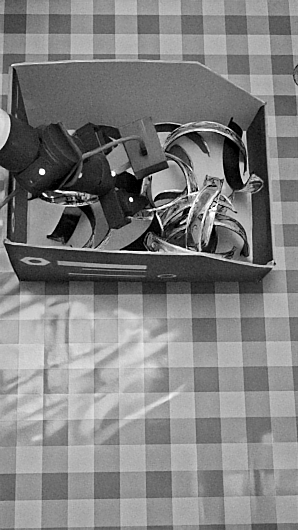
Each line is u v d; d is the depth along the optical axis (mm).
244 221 1153
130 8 1246
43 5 1241
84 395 1083
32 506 1042
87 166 936
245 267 1016
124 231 1142
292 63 1230
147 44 1230
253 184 1076
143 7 1247
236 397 1090
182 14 1246
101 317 1113
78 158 894
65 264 1002
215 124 1146
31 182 880
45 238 1135
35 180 882
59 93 1077
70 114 1138
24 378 1086
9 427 1068
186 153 1136
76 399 1081
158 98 1101
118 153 974
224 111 1134
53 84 1051
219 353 1105
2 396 1078
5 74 1207
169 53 1227
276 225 1159
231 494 1055
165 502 1049
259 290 1131
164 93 1088
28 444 1063
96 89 1073
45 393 1082
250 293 1130
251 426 1080
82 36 1229
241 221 1153
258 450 1072
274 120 1203
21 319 1108
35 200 1150
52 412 1075
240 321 1118
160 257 947
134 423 1075
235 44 1236
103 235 1139
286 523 1048
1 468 1053
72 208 1147
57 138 878
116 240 1138
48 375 1088
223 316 1119
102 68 1017
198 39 1236
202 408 1084
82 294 1120
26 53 1218
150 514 1045
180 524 1043
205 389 1091
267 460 1069
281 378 1099
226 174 1150
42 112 1128
